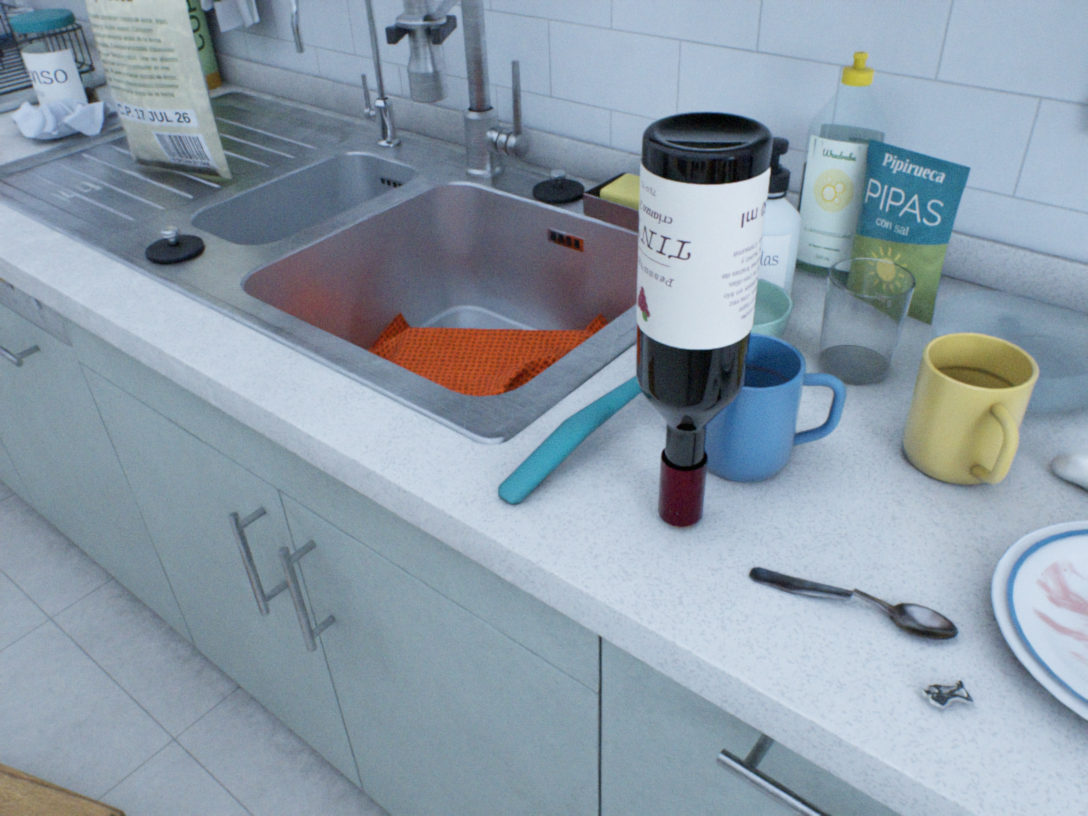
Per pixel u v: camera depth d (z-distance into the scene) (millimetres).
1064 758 526
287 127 1489
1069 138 855
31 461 1748
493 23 1231
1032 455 744
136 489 1382
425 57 964
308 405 843
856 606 624
